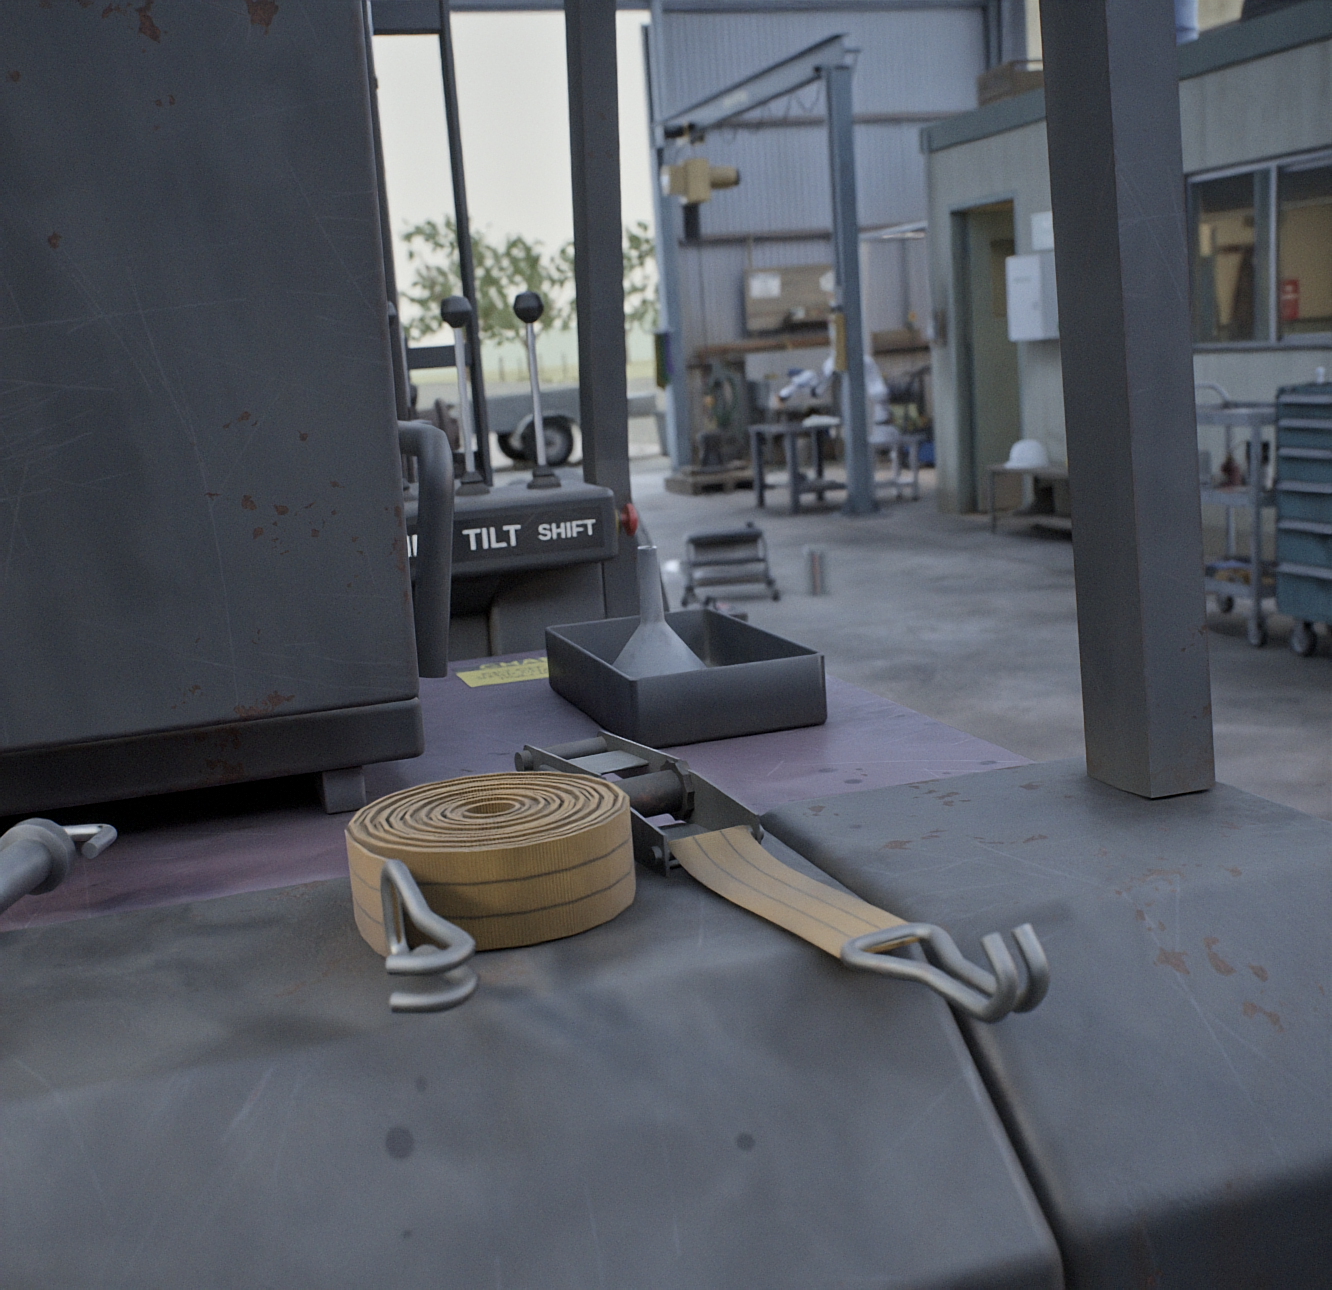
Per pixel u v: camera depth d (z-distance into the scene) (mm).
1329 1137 749
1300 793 4372
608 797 867
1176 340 945
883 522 11166
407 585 1092
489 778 921
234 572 1052
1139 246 932
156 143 968
